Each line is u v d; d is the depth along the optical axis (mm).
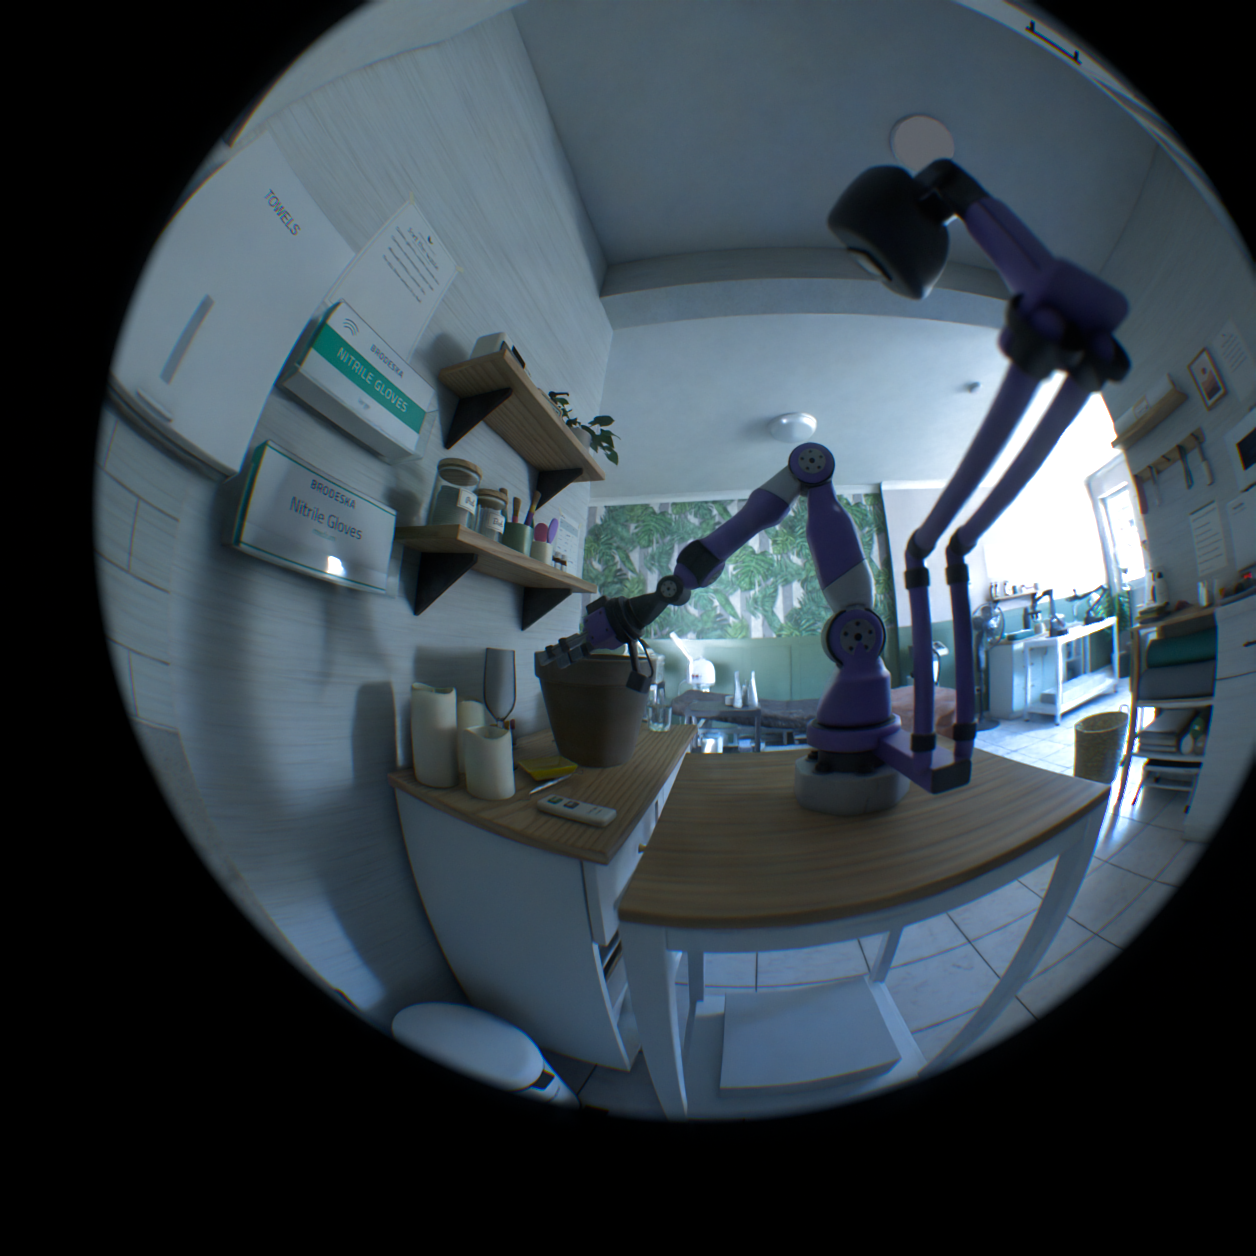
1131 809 410
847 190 161
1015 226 101
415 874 277
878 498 3883
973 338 1735
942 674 3104
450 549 505
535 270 882
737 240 1364
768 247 1388
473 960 208
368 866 218
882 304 1373
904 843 219
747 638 3593
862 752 352
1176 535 729
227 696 128
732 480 3809
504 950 228
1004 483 193
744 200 1169
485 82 390
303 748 219
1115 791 619
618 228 1287
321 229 183
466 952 215
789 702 2487
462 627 625
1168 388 645
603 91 683
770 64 589
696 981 362
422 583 516
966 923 451
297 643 265
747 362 2159
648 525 4120
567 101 697
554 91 644
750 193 1136
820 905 159
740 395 2478
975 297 1215
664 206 1198
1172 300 470
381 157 265
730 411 2662
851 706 370
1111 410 1164
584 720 579
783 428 2735
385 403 388
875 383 2274
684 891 192
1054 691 2132
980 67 320
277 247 132
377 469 441
